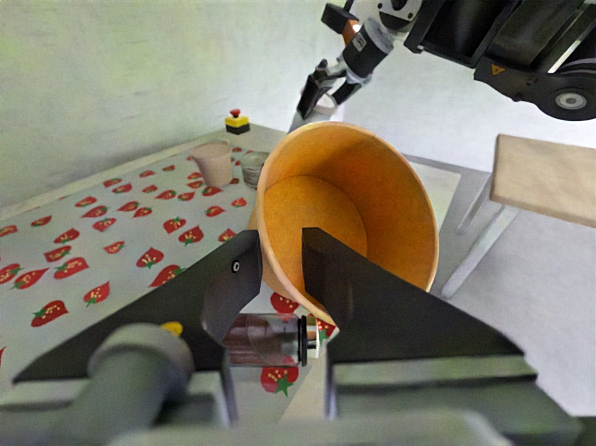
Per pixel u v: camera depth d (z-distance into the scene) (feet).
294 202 0.571
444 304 0.205
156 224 1.617
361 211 0.631
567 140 5.846
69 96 2.673
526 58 0.738
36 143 2.596
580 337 3.371
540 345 3.297
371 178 0.556
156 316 0.201
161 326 0.189
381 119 8.107
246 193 1.900
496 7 0.789
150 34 3.078
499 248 4.721
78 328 1.061
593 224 2.256
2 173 2.474
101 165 3.164
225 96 4.347
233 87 4.418
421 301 0.210
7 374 0.923
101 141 3.068
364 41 1.061
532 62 0.768
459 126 6.952
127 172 2.213
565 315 3.626
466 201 5.980
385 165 0.512
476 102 6.445
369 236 0.620
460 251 4.677
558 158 3.229
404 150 8.222
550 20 0.697
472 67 0.862
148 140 3.534
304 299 0.323
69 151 2.846
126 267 1.329
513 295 3.906
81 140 2.900
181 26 3.339
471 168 7.327
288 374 0.907
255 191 1.920
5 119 2.360
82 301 1.166
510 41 0.738
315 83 1.116
